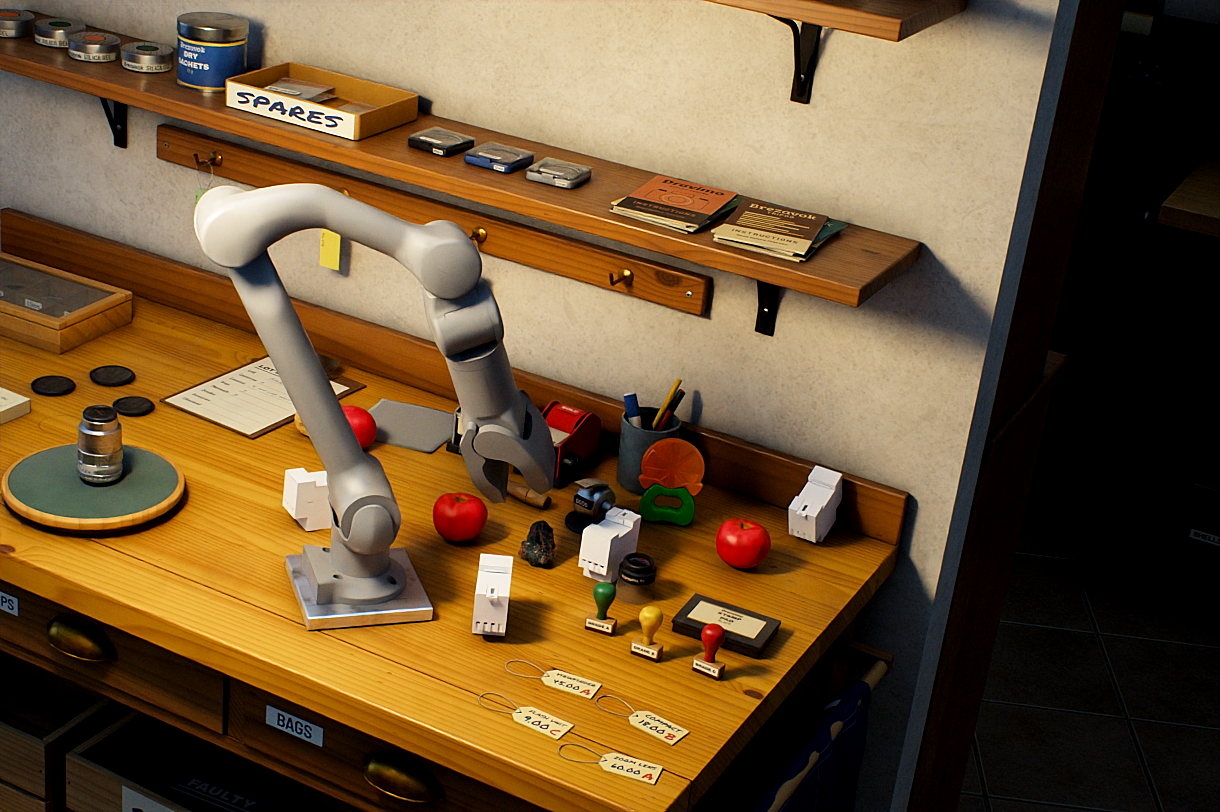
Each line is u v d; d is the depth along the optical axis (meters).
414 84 2.465
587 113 2.355
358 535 1.974
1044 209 2.271
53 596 2.063
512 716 1.889
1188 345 3.627
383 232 1.882
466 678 1.944
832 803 2.084
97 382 2.497
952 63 2.111
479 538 2.223
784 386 2.345
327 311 2.637
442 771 1.923
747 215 2.175
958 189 2.155
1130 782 3.271
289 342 1.901
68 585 2.046
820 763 2.057
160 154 2.686
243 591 2.055
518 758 1.825
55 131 2.796
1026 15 2.055
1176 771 3.318
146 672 2.090
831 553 2.283
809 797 2.042
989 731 3.372
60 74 2.473
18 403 2.378
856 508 2.327
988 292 2.178
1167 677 3.613
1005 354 2.308
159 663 2.075
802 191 2.249
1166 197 3.780
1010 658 3.615
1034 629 3.728
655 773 1.823
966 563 2.463
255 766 2.696
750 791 2.572
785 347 2.327
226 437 2.396
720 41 2.238
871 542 2.320
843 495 2.330
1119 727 3.431
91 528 2.110
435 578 2.126
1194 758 3.363
